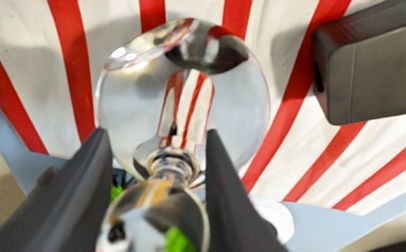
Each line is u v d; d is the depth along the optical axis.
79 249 0.053
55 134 0.188
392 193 0.205
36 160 0.213
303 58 0.135
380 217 0.231
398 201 0.213
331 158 0.185
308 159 0.187
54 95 0.164
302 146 0.179
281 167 0.196
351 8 0.118
